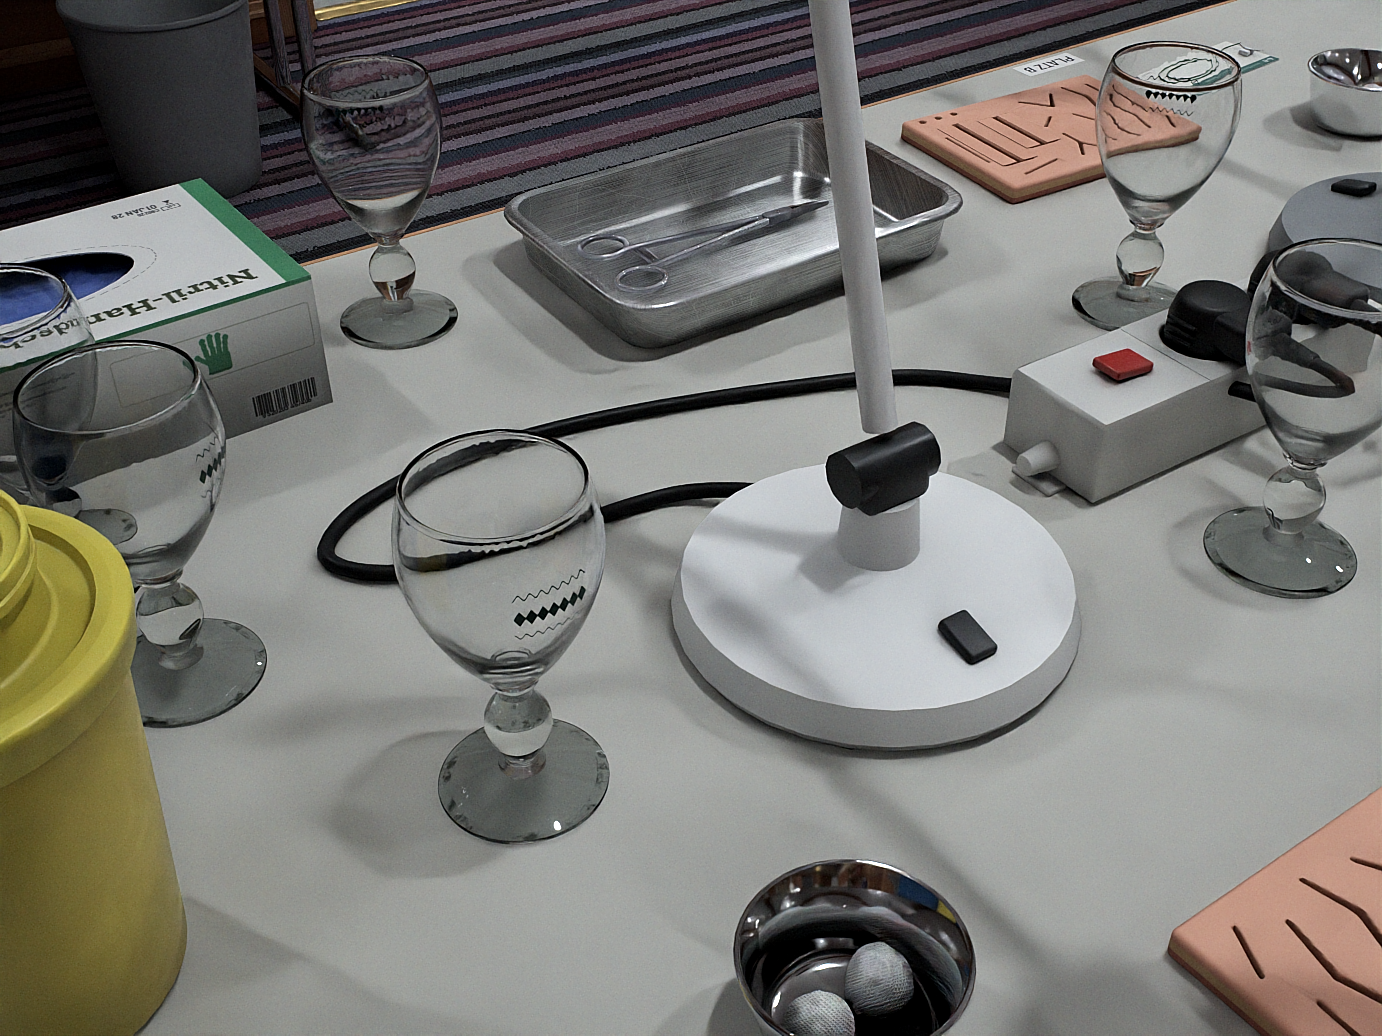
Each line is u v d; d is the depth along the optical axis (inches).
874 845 20.79
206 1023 18.71
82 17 100.08
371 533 26.27
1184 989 18.99
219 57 97.03
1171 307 27.74
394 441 28.45
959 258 33.89
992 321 31.74
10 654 15.56
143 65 95.15
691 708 22.88
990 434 28.50
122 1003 18.07
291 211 101.30
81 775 16.12
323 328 31.70
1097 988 19.00
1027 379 26.98
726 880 20.34
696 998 18.91
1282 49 43.32
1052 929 19.70
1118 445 26.16
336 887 20.31
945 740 21.96
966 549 24.16
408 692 23.19
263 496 27.13
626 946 19.53
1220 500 26.84
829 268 32.19
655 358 30.69
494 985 19.09
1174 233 34.72
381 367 30.49
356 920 19.88
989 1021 18.64
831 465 22.66
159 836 18.18
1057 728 22.51
